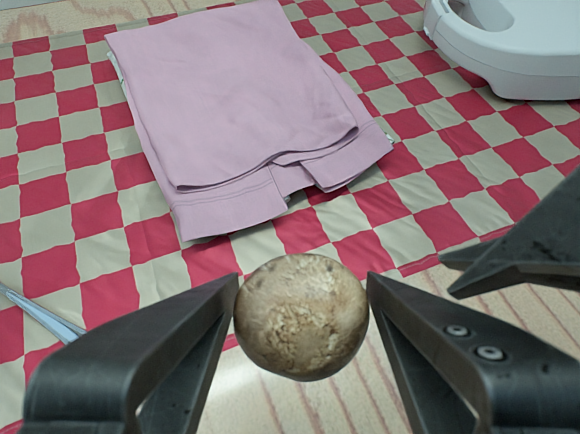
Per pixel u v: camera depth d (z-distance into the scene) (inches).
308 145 14.09
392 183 14.71
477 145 15.90
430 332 3.43
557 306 12.15
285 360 4.69
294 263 4.91
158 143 13.52
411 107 17.12
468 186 14.70
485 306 12.09
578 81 16.09
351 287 4.91
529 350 2.87
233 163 13.57
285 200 13.37
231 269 12.57
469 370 2.79
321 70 15.10
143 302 11.90
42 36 19.47
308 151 14.08
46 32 19.66
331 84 14.68
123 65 15.37
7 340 11.21
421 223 13.72
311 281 4.78
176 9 21.16
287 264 4.90
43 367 2.79
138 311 3.86
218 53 16.45
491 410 2.54
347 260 12.84
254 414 10.29
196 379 4.25
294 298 4.63
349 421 10.24
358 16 21.11
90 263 12.59
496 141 16.05
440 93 17.68
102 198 14.04
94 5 21.16
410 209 14.05
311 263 4.94
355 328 4.82
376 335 11.51
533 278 3.89
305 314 4.60
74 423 2.69
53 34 19.59
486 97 17.58
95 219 13.53
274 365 4.77
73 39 19.35
